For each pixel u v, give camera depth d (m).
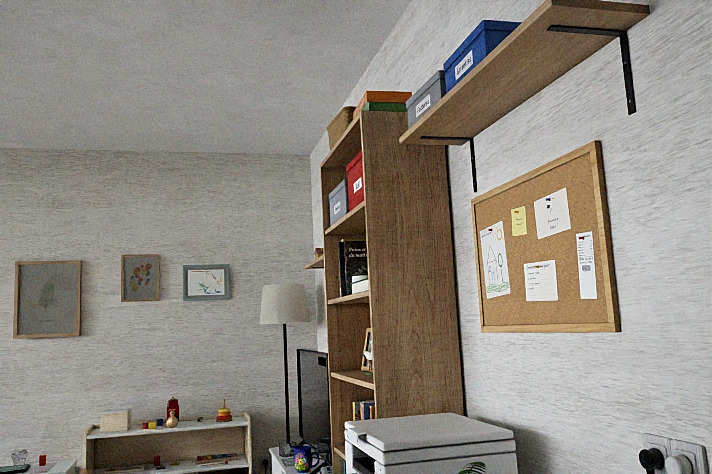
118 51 2.875
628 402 1.305
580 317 1.444
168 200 4.432
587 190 1.412
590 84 1.419
